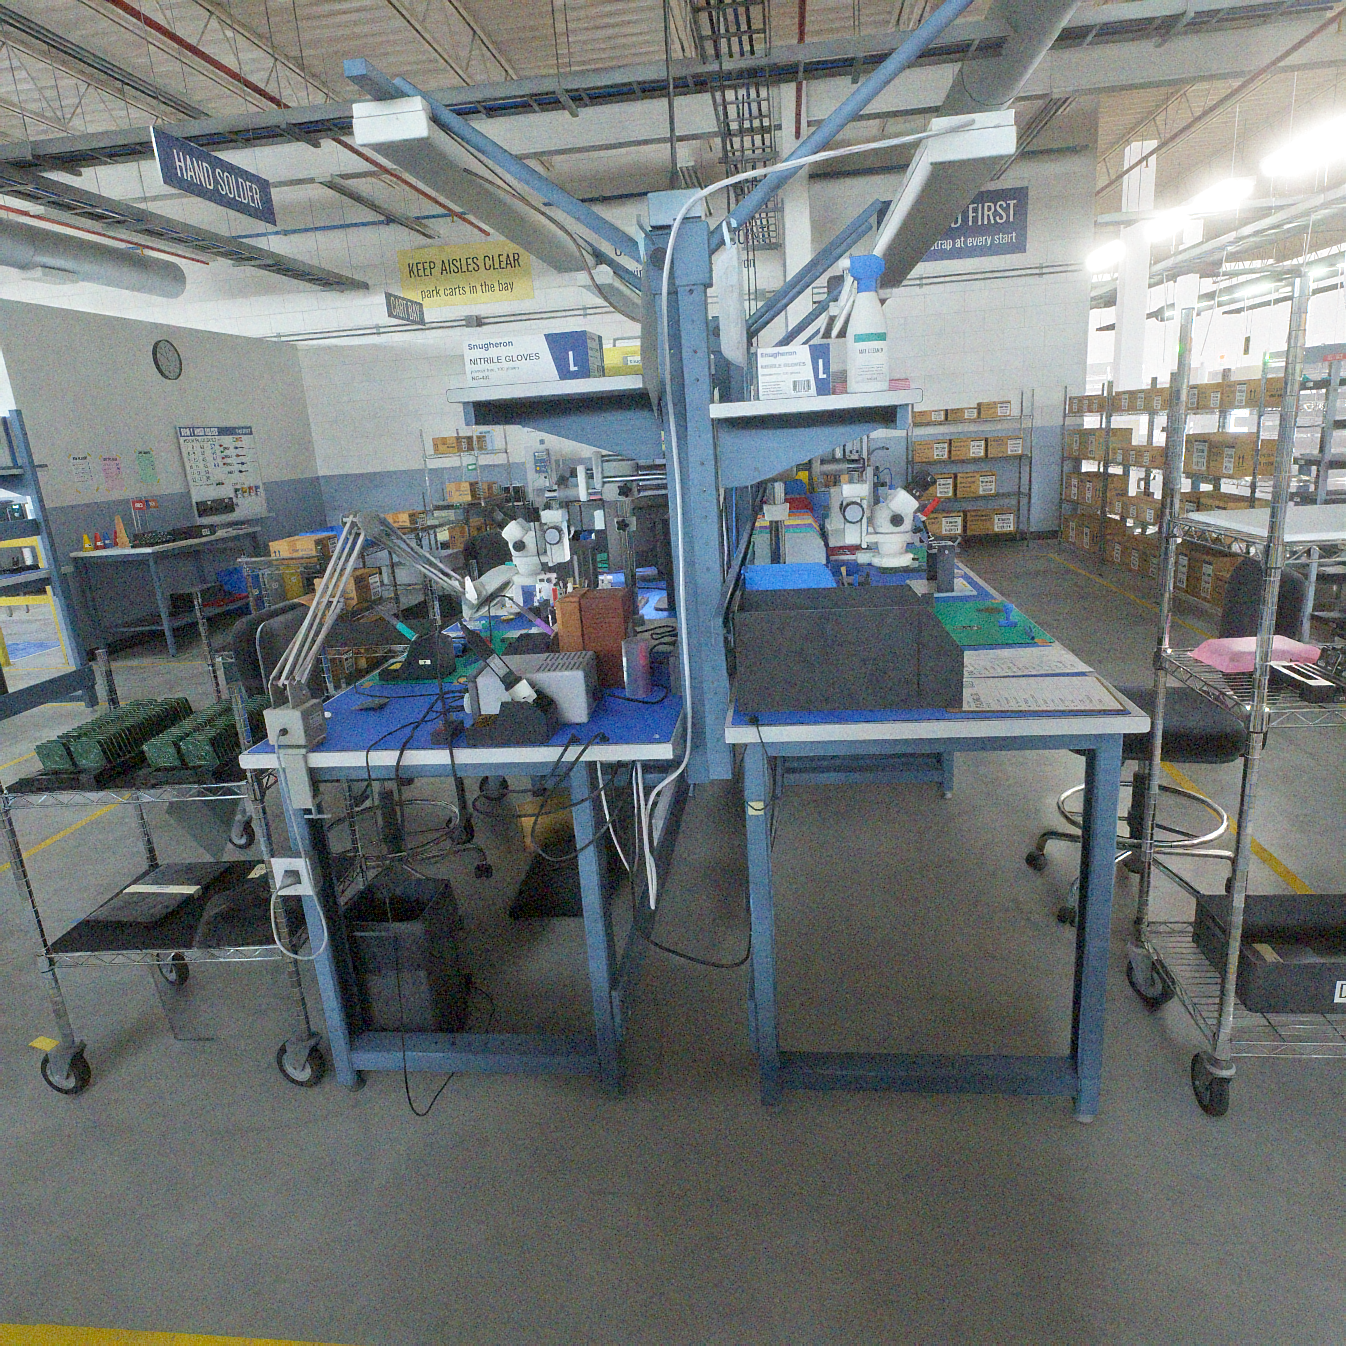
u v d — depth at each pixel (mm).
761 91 7167
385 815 2910
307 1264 1695
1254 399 5201
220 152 7770
